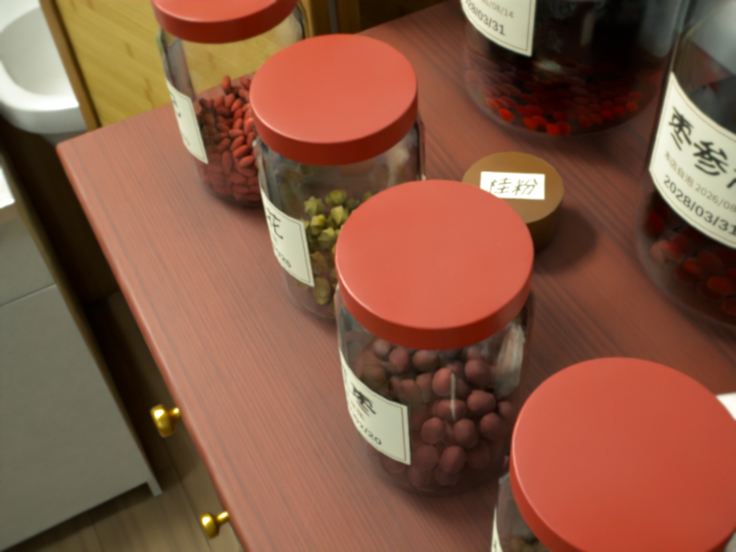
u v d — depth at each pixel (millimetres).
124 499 1878
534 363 567
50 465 1626
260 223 650
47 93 1580
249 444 542
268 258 629
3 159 1440
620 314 586
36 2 1531
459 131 697
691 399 370
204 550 1802
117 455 1698
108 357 2096
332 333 588
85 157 700
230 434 547
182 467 1916
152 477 1798
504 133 693
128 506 1868
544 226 601
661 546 333
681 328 577
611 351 569
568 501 346
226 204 663
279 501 519
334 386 564
